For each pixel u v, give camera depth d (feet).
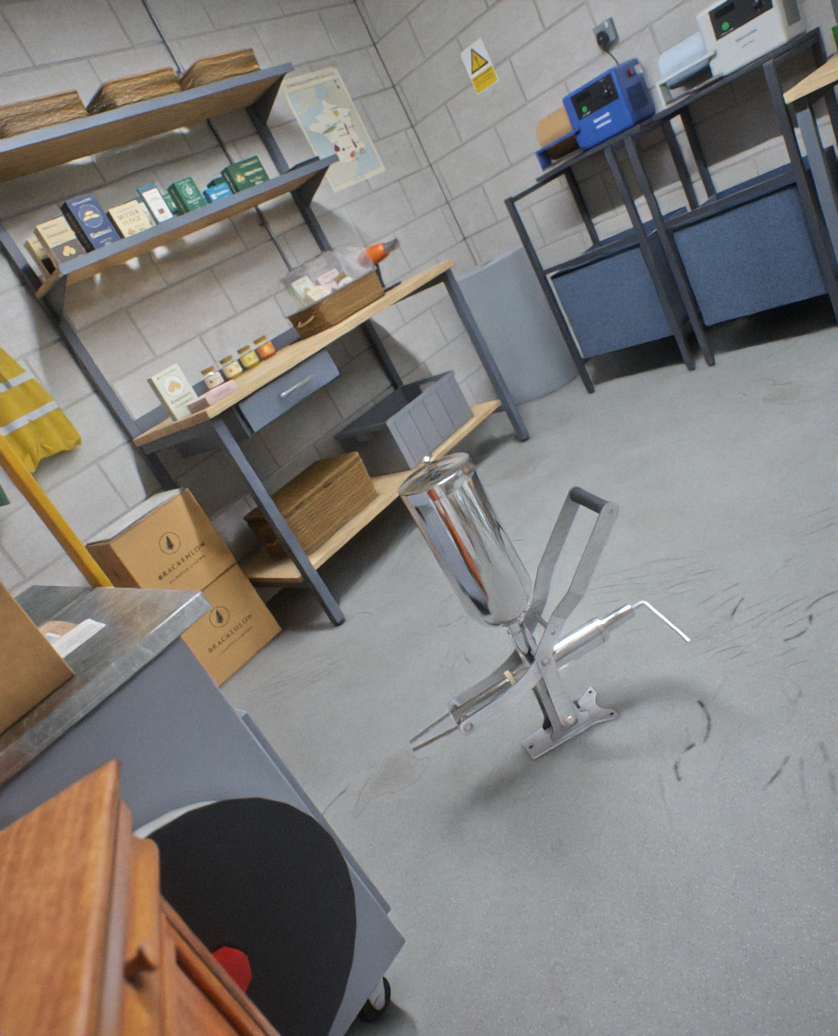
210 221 9.666
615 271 10.211
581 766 4.766
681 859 3.841
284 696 7.617
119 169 9.351
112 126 8.402
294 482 9.742
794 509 6.129
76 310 8.857
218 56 9.227
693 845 3.879
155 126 9.204
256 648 8.949
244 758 3.244
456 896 4.331
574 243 12.420
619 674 5.383
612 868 3.993
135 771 2.918
